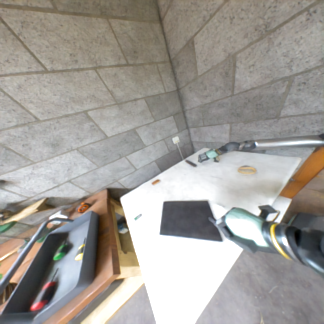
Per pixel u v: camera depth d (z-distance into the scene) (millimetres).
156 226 402
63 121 517
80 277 263
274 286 552
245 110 579
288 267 593
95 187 742
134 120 710
